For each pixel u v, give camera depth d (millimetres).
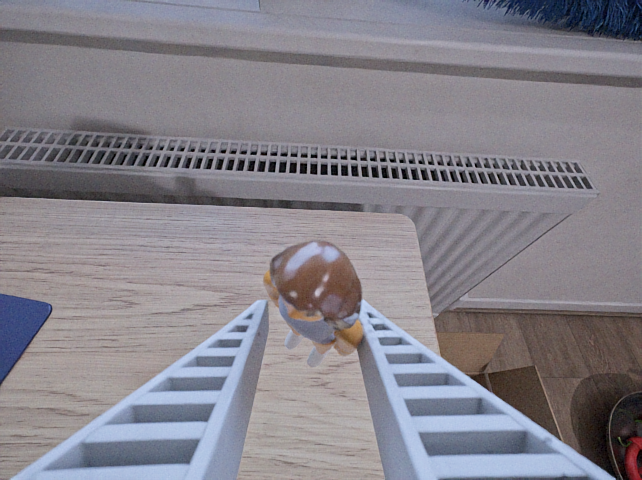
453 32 313
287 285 61
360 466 219
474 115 412
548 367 1004
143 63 351
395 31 305
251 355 80
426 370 71
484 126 427
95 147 385
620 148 463
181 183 388
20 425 218
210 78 367
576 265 815
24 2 279
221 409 58
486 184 402
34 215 309
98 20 284
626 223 640
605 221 633
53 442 214
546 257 775
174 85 374
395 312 283
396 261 312
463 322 1063
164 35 295
